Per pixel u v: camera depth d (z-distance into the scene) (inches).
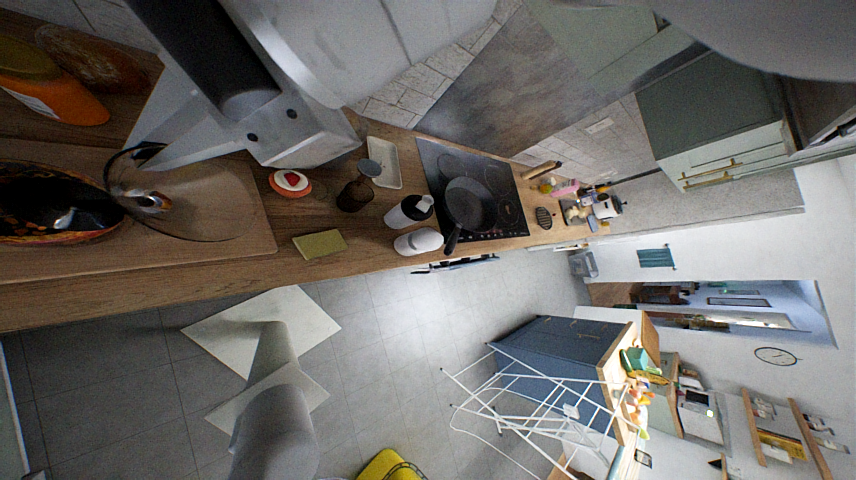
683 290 199.91
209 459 36.01
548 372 65.41
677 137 26.65
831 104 14.58
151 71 15.26
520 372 73.57
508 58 20.59
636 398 56.65
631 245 124.75
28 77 10.11
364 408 51.47
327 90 5.11
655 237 116.50
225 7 4.12
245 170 16.75
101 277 12.47
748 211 57.09
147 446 32.67
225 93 4.32
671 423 90.12
